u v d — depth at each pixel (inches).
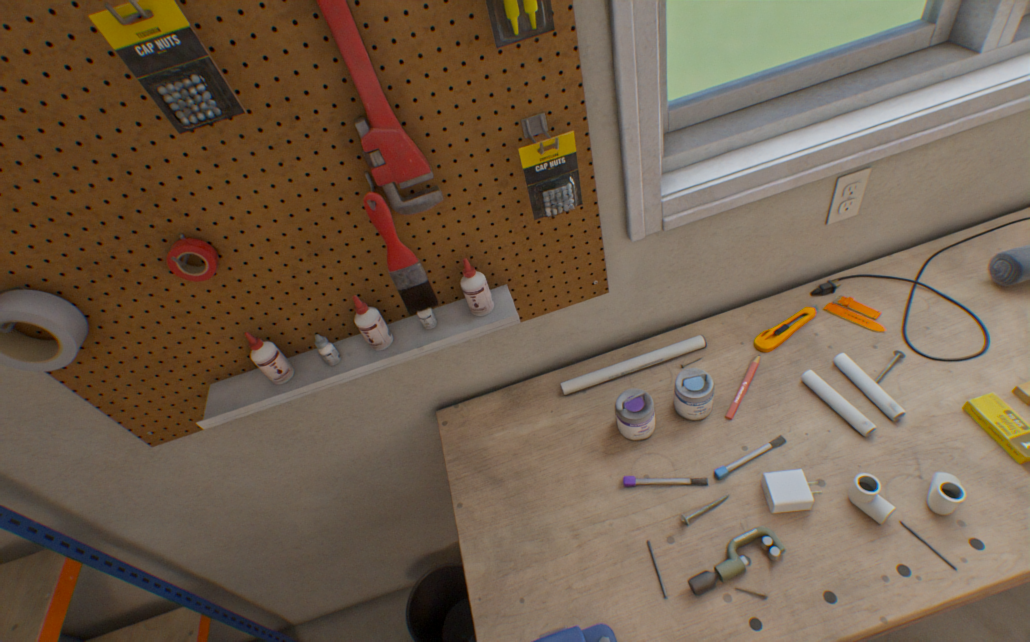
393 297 36.90
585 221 36.58
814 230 44.33
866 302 44.92
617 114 32.75
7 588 41.31
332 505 54.36
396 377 43.80
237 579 59.85
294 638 70.99
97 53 23.47
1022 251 41.21
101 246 29.35
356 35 24.49
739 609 31.99
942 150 41.74
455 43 26.85
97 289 31.02
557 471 40.51
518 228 35.59
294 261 33.04
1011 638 55.76
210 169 28.03
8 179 25.96
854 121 39.00
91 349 33.67
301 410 43.66
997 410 35.64
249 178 28.86
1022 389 36.52
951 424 36.68
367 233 32.99
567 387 44.33
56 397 36.66
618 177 35.92
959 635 56.86
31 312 28.69
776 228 43.04
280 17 24.25
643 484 38.44
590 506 38.17
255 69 25.41
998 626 56.66
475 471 41.95
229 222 30.27
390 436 48.95
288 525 54.88
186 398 38.43
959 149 42.13
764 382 41.89
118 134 25.83
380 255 34.32
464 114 29.44
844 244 46.52
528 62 28.39
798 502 34.03
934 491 32.37
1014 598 57.97
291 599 66.59
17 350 30.51
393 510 57.99
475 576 36.53
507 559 36.86
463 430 44.75
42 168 26.01
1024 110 41.02
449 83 28.11
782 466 37.20
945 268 45.56
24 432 38.04
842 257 47.68
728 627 31.50
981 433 35.87
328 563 62.56
